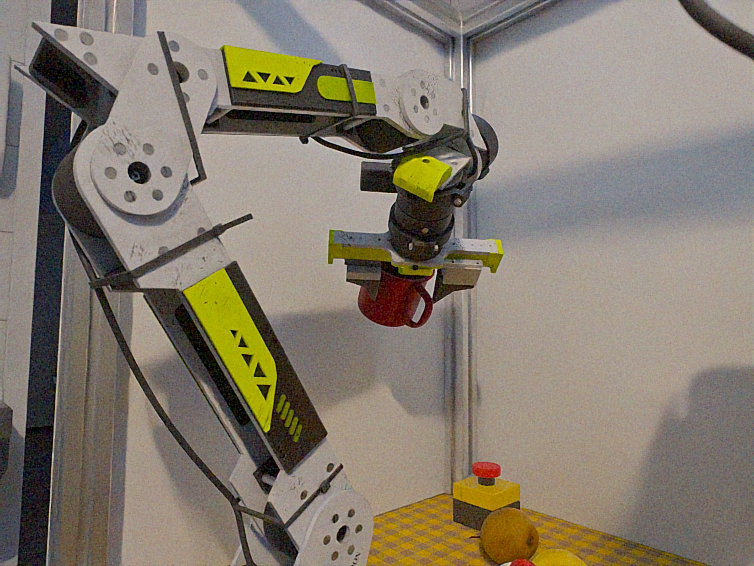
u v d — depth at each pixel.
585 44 0.736
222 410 0.348
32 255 1.160
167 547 0.530
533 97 0.795
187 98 0.282
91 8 0.469
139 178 0.272
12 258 1.134
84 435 0.456
